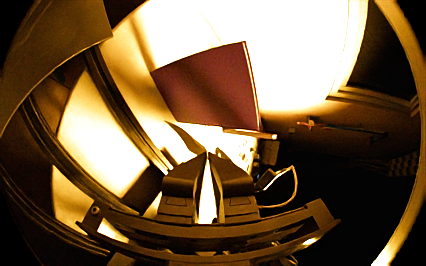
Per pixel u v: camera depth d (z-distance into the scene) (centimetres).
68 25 5.1
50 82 26.3
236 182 6.8
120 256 13.4
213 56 15.7
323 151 157.8
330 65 36.1
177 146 34.3
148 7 18.5
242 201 6.3
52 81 27.6
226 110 21.8
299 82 56.2
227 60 15.2
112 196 16.6
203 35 36.9
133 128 20.9
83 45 9.1
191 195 6.4
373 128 49.7
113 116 19.1
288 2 21.8
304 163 449.7
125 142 21.7
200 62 17.3
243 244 5.2
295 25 28.9
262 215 568.6
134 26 17.9
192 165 9.3
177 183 6.6
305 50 36.9
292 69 50.1
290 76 55.1
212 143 48.8
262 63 54.4
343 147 112.7
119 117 17.9
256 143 109.6
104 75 14.4
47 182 24.1
